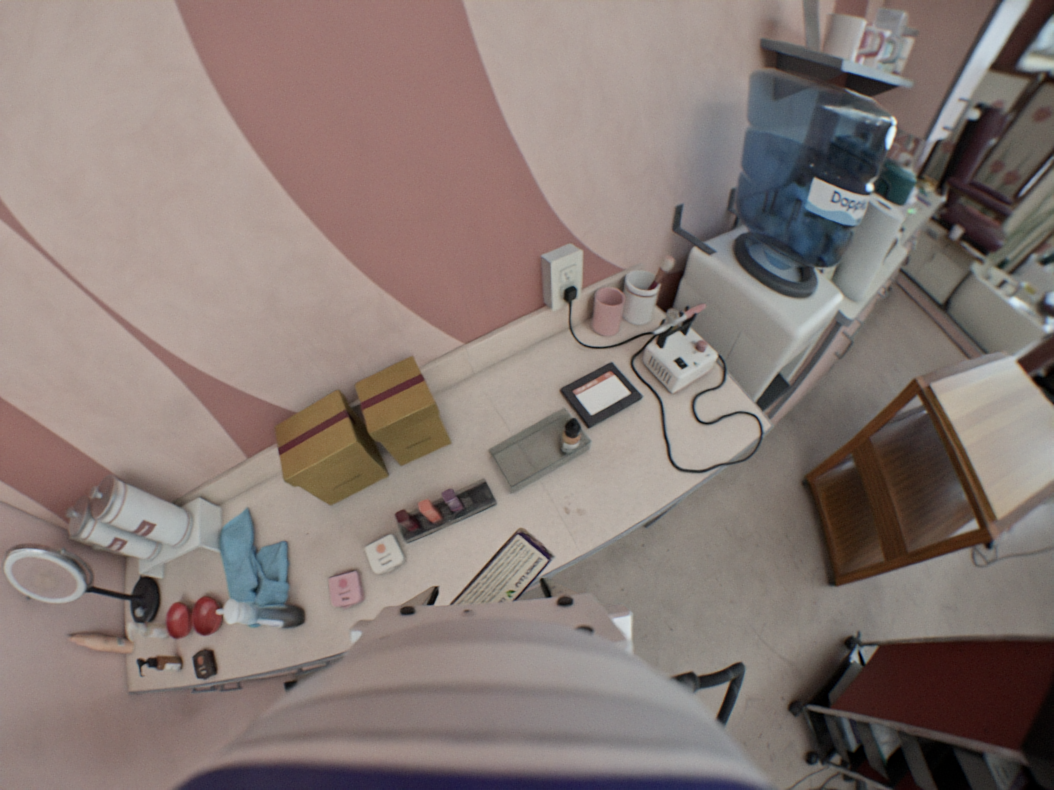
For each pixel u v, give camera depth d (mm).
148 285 384
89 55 134
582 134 376
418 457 675
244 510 769
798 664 566
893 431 412
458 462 644
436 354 674
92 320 381
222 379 554
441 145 365
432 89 302
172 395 539
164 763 559
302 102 281
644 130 371
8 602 440
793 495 866
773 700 556
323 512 695
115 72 167
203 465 706
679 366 503
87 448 545
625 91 314
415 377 583
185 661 621
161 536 637
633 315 626
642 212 513
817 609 617
